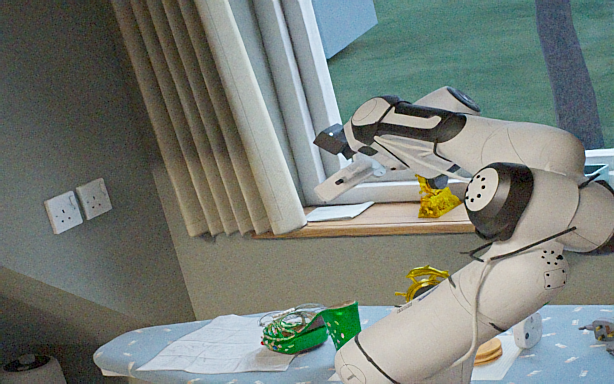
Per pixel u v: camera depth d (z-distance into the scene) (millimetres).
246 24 2943
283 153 3045
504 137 1794
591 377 2182
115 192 2927
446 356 1800
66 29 2820
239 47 2763
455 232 2763
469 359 1904
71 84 2822
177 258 3111
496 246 1710
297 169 3087
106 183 2902
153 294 3022
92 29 2895
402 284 2889
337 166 3083
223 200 2923
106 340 3251
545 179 1676
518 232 1675
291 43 3005
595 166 2741
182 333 2747
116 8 2772
